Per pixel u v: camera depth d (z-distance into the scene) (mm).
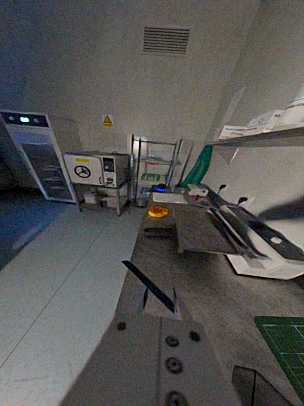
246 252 418
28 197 2335
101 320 810
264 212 613
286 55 666
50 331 744
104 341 64
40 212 1907
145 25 1141
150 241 555
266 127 459
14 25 1220
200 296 362
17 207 1980
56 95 1549
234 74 1228
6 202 2093
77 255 1252
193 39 1169
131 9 1097
